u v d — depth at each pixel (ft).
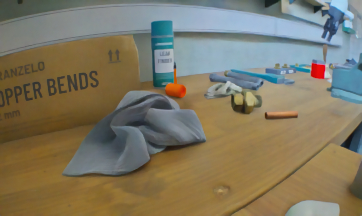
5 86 0.959
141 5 2.097
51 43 1.732
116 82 1.312
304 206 0.482
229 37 3.017
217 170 0.837
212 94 1.810
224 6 2.814
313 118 1.310
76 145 1.042
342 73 1.767
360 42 7.225
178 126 1.002
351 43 6.325
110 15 1.959
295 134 1.100
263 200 0.654
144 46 2.397
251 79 2.237
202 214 0.617
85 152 0.953
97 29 1.936
